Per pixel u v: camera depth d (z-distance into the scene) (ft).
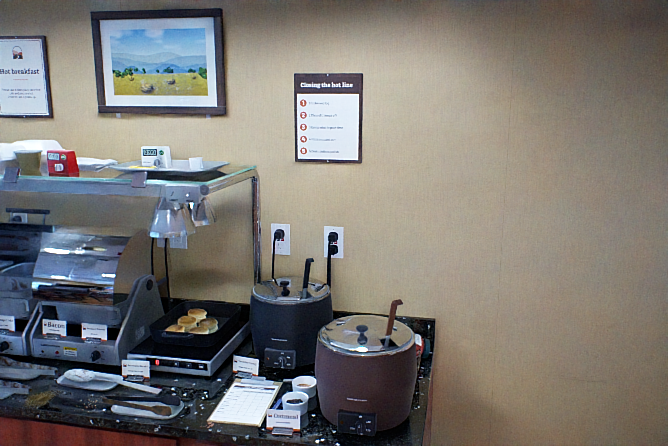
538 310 6.707
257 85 6.849
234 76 6.884
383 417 5.096
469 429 7.176
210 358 6.158
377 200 6.833
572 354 6.729
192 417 5.446
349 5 6.454
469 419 7.150
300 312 6.188
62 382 6.072
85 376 6.168
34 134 7.587
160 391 5.916
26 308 6.630
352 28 6.497
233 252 7.346
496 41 6.220
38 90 7.398
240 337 6.908
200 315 7.044
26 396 5.811
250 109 6.925
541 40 6.128
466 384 7.066
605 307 6.546
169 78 7.020
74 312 6.593
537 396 6.915
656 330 6.484
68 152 5.975
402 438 5.127
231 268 7.396
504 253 6.655
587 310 6.594
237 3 6.703
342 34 6.533
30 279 7.149
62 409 5.576
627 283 6.446
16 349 6.592
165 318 6.886
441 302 6.924
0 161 6.255
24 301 6.625
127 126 7.295
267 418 5.230
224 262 7.399
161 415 5.460
